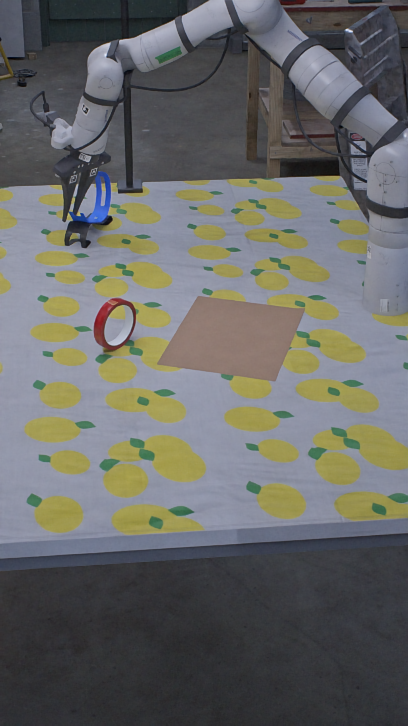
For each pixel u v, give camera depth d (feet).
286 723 7.173
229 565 8.486
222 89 18.981
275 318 7.019
